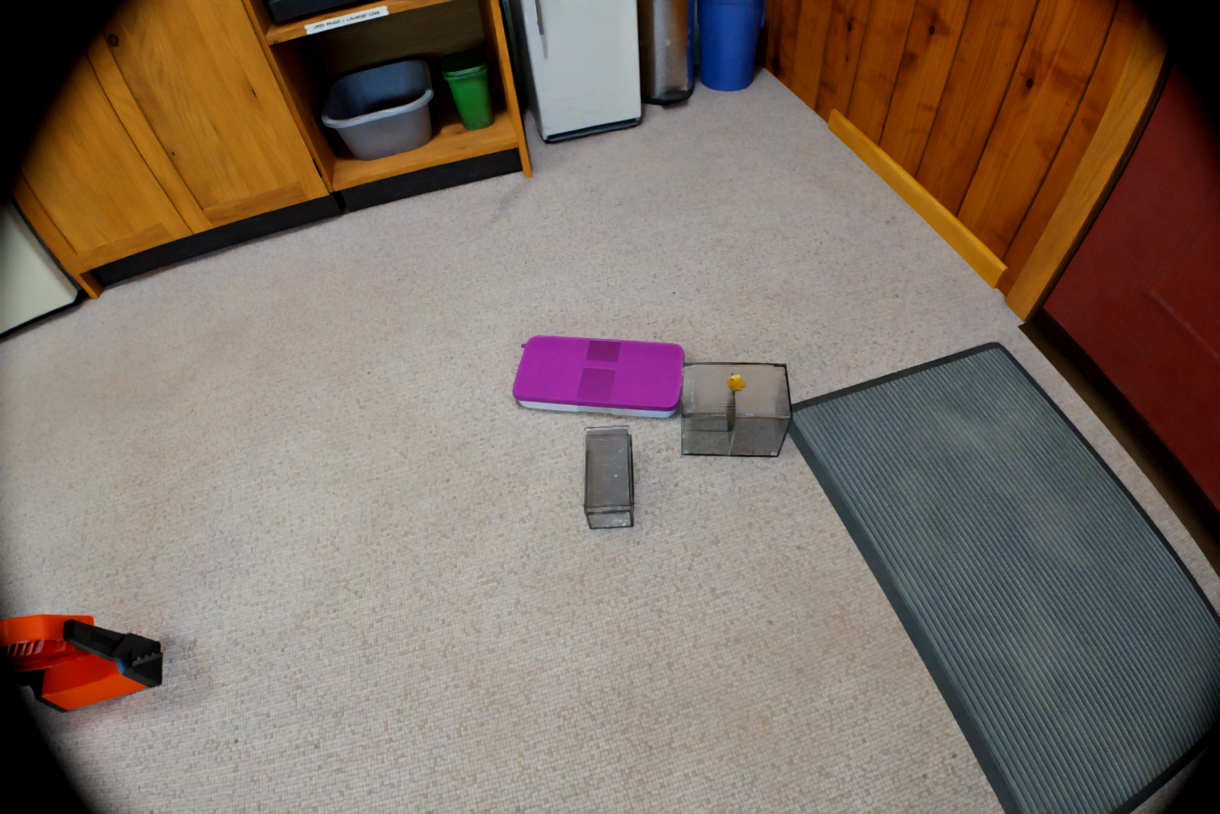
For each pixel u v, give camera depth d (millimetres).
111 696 843
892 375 1164
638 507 1024
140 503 1080
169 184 1320
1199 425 896
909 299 1293
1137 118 833
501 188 1636
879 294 1306
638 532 996
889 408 1110
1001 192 1206
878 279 1335
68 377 1310
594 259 1427
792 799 751
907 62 1350
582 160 1700
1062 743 750
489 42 1632
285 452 1135
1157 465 997
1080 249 1054
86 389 1280
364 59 1717
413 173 1591
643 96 1874
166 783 777
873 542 954
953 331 1230
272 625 927
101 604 953
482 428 1143
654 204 1549
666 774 780
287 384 1242
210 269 1515
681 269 1389
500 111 1676
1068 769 728
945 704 806
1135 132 854
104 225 1337
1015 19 1013
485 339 1286
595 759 796
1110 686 786
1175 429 948
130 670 812
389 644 904
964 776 747
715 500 1024
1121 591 870
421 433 1144
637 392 1119
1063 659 818
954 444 1055
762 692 836
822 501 1012
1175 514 947
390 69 1635
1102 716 763
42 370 1336
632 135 1772
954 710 798
